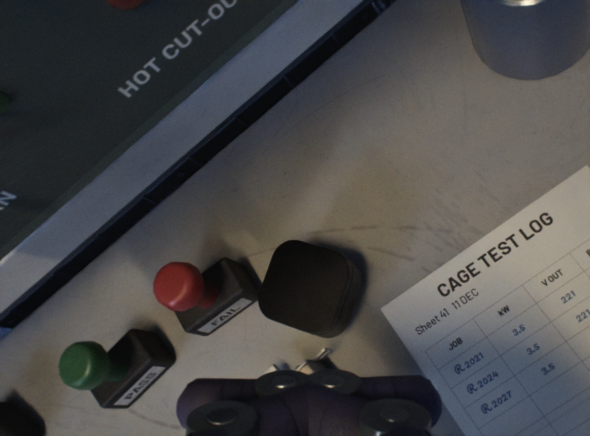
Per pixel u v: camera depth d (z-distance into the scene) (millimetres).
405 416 201
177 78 276
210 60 280
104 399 439
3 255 298
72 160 277
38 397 491
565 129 417
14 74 229
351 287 406
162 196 768
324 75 482
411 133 449
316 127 473
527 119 426
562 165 412
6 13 210
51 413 484
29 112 245
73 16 225
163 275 400
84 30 232
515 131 427
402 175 444
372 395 222
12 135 249
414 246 429
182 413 225
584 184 404
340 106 471
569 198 405
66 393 484
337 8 395
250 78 397
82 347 406
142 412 461
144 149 390
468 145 434
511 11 353
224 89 391
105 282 497
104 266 501
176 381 459
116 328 485
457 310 409
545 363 386
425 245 427
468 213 423
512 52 398
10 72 227
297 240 414
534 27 366
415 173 441
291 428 208
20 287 422
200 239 481
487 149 430
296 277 408
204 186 491
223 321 449
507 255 408
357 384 225
